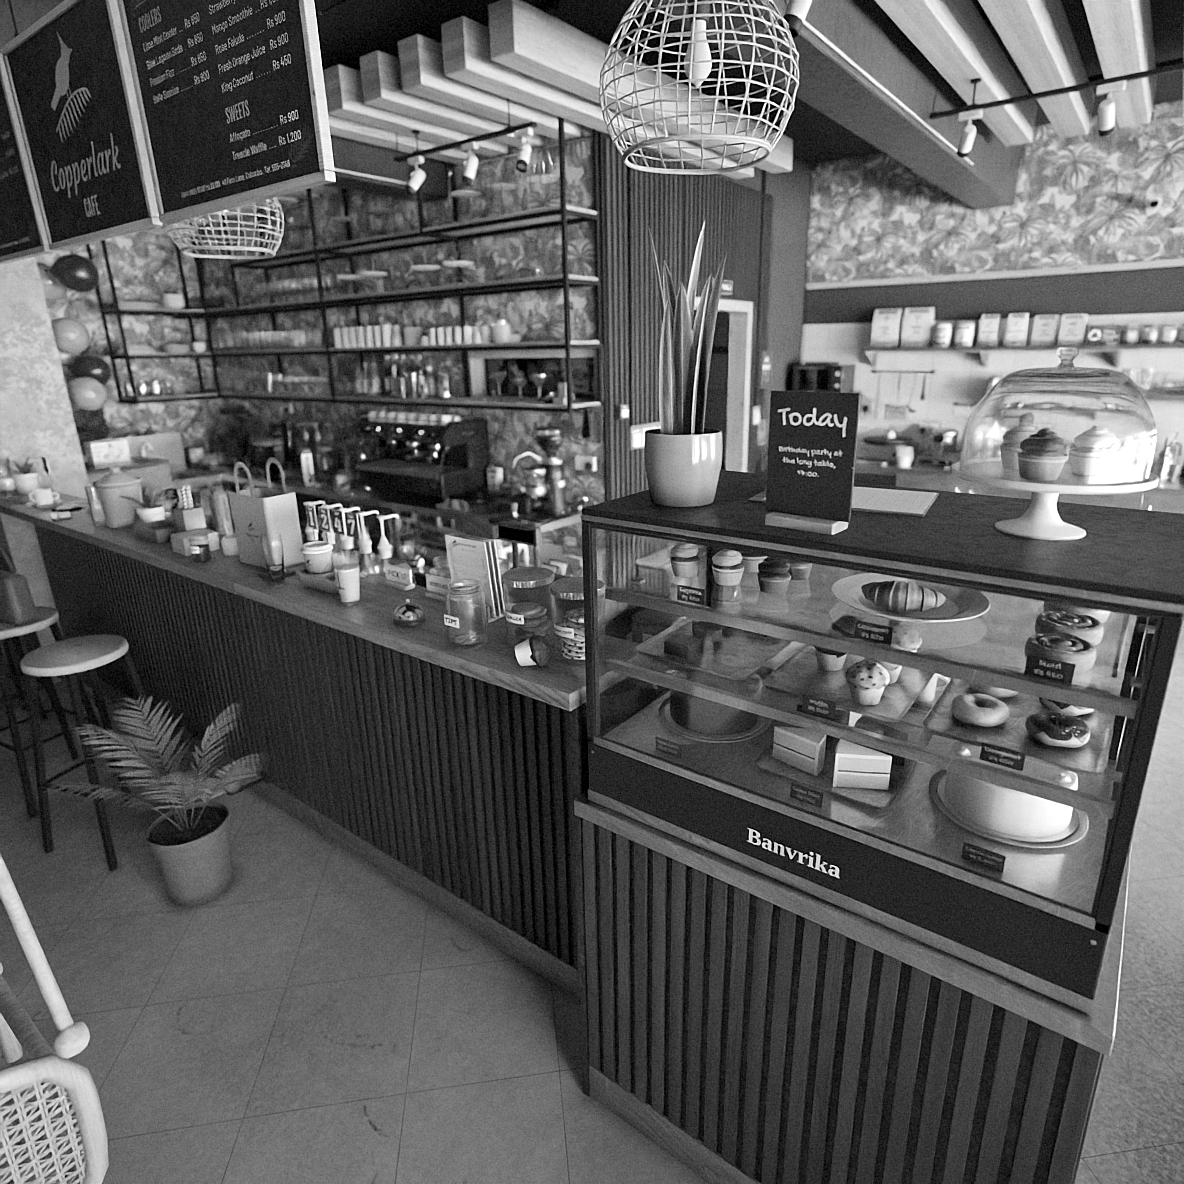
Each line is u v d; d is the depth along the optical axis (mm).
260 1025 2106
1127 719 1365
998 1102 1187
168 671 3487
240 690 3058
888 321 5971
